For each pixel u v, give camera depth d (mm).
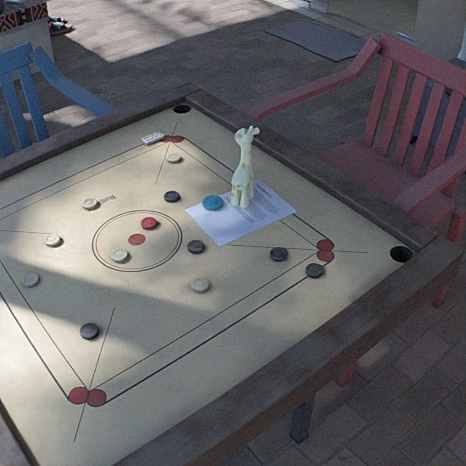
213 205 1122
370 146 1752
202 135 1332
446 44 3036
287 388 790
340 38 3500
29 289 967
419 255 987
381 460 1407
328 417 1521
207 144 1302
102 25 3794
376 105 1688
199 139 1319
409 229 1040
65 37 3661
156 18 3846
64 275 993
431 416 1501
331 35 3536
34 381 820
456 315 1781
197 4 4052
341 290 956
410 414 1511
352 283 967
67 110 2859
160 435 735
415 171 1636
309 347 844
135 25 3756
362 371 1635
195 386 817
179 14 3891
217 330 897
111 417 776
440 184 1250
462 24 2883
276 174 1209
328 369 836
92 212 1125
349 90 2957
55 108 2883
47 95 3004
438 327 1747
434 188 1241
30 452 726
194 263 1012
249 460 1428
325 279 976
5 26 2946
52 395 802
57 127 2731
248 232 1071
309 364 820
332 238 1055
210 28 3658
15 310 930
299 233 1067
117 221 1103
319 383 844
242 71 3137
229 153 1272
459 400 1533
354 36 3546
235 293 957
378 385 1594
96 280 983
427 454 1409
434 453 1409
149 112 1401
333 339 854
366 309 897
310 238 1056
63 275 993
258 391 787
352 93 2931
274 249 1024
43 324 907
